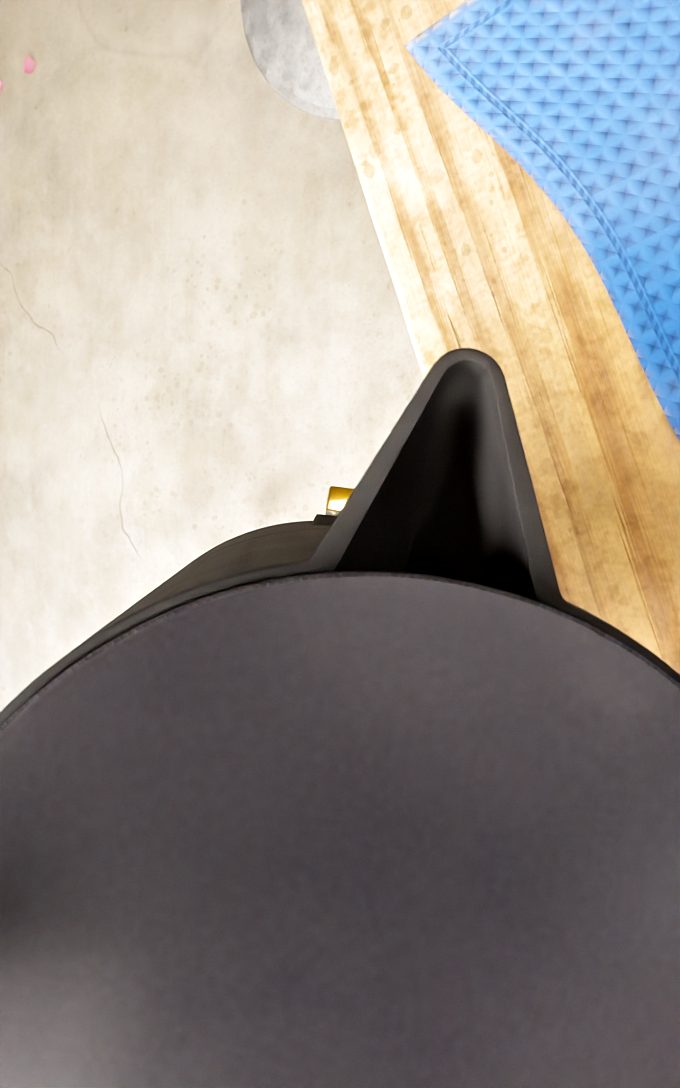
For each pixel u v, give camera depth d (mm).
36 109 1665
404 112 343
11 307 1748
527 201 324
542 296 325
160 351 1582
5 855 83
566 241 319
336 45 354
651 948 86
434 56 332
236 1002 83
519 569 93
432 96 337
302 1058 84
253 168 1453
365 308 1382
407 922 84
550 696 86
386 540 102
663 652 317
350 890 84
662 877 86
